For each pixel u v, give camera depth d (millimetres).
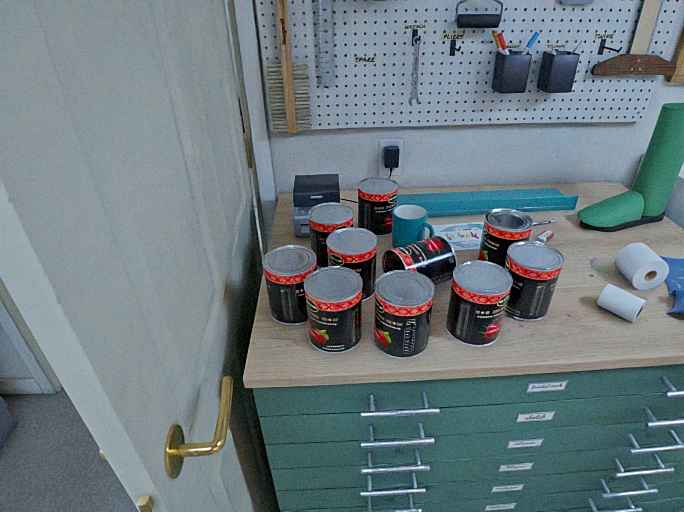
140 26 513
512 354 752
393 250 861
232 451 863
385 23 1065
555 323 815
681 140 996
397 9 1049
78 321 345
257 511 1083
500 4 1048
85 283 360
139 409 447
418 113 1195
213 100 887
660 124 1001
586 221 1090
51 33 339
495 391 782
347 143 1260
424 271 847
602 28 1084
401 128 1241
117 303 415
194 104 733
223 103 987
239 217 1123
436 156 1292
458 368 730
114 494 1439
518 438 870
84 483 1471
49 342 342
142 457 445
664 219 1141
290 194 1322
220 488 759
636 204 1083
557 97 1181
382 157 1282
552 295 810
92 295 370
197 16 787
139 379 453
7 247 291
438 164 1307
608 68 1120
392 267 886
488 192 1265
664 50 1117
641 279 874
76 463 1535
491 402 799
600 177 1349
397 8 1047
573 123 1248
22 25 290
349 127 1210
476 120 1211
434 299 885
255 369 739
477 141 1270
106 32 424
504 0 1044
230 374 916
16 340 1626
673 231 1088
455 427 838
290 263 799
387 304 698
